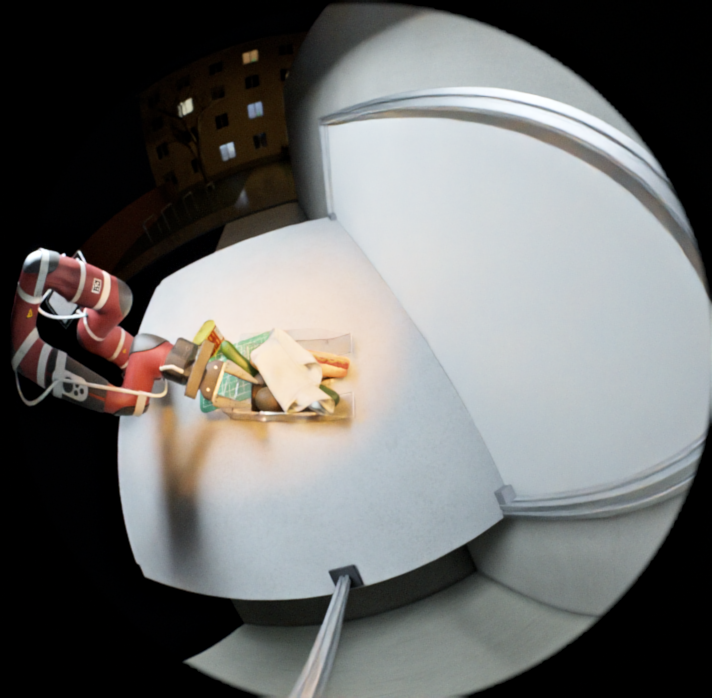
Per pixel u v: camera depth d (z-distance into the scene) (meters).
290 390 0.471
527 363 0.302
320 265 0.878
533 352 0.283
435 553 0.342
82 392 0.164
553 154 0.107
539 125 0.087
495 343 0.370
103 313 0.298
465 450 0.475
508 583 0.455
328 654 0.065
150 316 0.791
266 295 0.788
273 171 7.113
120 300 0.342
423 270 0.531
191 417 0.521
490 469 0.441
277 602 0.669
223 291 0.827
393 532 0.380
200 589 0.227
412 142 0.326
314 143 1.251
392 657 0.238
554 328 0.232
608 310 0.137
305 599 0.709
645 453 0.077
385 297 0.758
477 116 0.160
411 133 0.309
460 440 0.489
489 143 0.182
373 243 0.779
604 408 0.160
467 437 0.492
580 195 0.111
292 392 0.469
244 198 4.556
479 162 0.223
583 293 0.168
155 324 0.753
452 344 0.519
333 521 0.396
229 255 1.008
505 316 0.324
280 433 0.509
